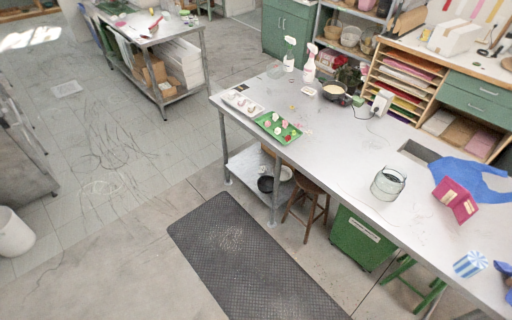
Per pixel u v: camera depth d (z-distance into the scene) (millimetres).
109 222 2139
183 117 3073
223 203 2273
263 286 1821
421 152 1527
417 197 1254
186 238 2049
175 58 2875
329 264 1943
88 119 3014
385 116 1676
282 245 2036
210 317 1696
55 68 3766
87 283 1820
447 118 2856
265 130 1539
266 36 3951
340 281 1863
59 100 3249
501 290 977
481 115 2276
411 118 2791
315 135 1540
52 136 2814
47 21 4912
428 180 1327
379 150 1466
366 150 1464
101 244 2012
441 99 2448
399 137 1542
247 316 1696
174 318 1688
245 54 4175
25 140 1987
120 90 3424
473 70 2149
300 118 1645
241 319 1684
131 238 2050
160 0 3019
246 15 5324
